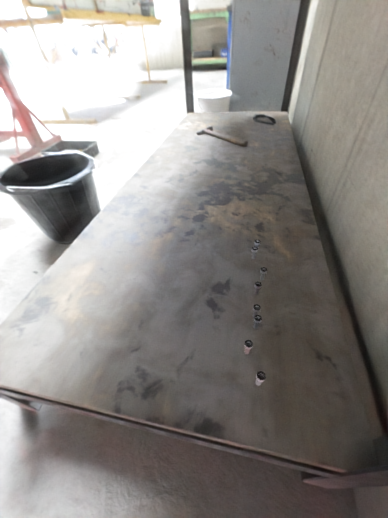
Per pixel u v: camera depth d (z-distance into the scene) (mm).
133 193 816
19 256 912
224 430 322
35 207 793
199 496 418
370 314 420
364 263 459
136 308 472
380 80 476
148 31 4855
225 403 345
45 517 409
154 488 428
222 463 448
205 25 4618
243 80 1715
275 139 1131
